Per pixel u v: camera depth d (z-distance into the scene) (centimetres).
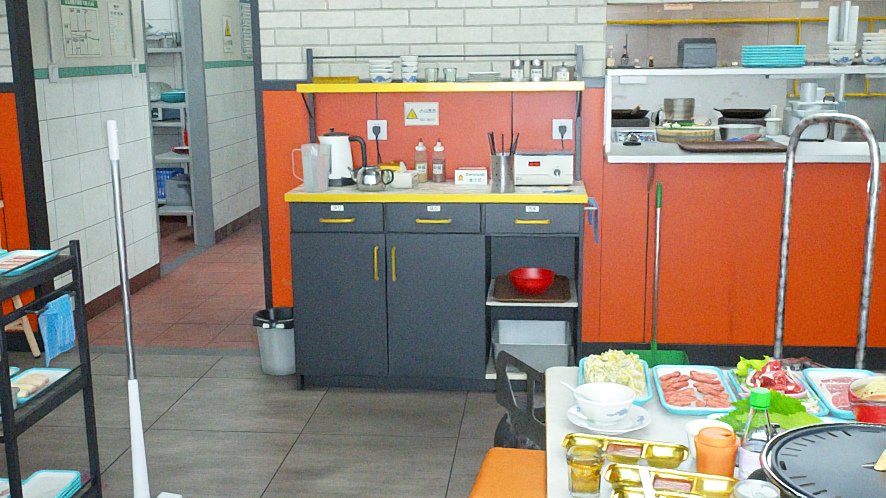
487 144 429.4
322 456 346.8
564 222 386.5
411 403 397.6
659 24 823.4
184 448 355.3
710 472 150.7
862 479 128.1
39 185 462.4
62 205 495.5
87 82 521.5
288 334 429.4
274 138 438.7
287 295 453.3
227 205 757.0
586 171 427.4
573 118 423.3
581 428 174.6
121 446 357.8
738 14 815.3
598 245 433.6
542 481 222.8
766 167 419.2
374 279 399.3
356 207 393.9
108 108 547.1
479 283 395.1
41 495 273.9
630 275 434.9
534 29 417.3
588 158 426.2
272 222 446.8
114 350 473.0
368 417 383.0
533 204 386.2
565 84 397.9
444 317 399.6
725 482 148.8
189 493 319.0
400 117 430.9
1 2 438.7
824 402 180.9
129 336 281.1
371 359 406.5
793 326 432.1
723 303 433.2
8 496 270.2
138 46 587.0
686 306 435.1
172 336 495.1
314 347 408.0
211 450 353.2
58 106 490.5
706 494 143.5
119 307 552.9
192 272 638.0
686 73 404.9
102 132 540.0
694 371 199.0
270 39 429.7
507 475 226.2
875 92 816.9
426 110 428.7
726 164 420.7
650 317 437.8
